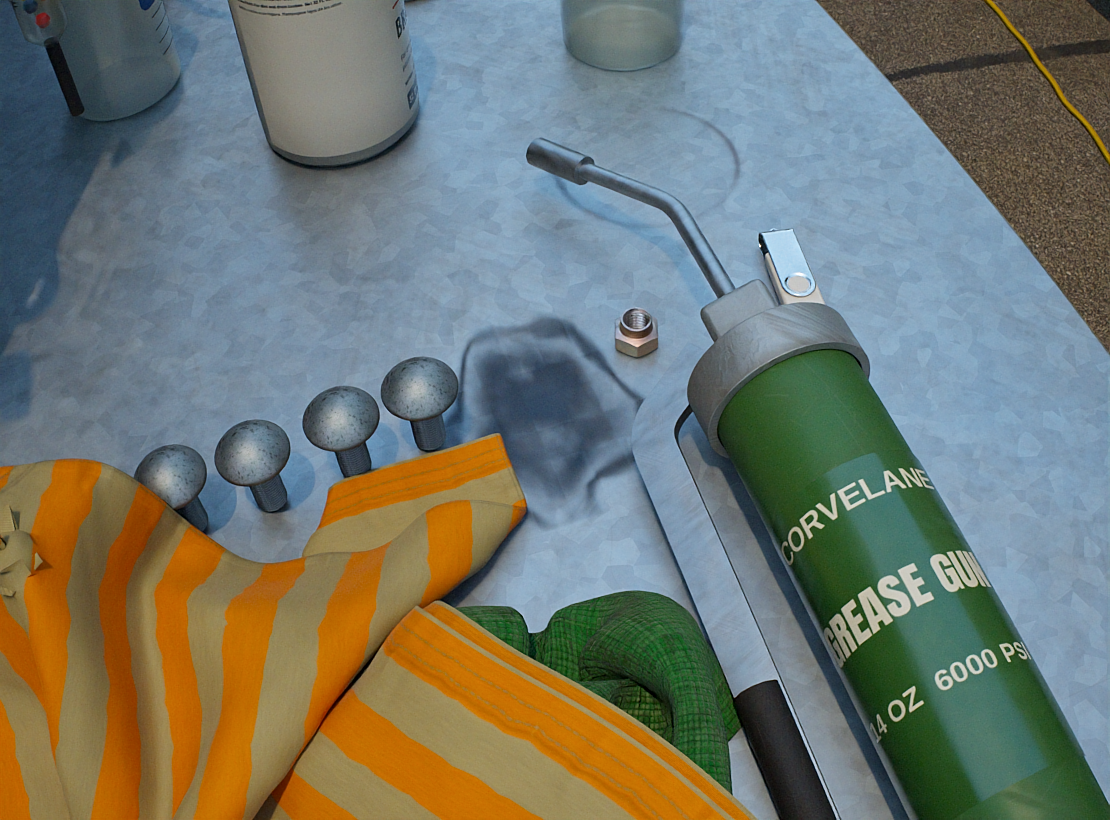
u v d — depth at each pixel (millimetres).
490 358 540
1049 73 2077
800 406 434
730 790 361
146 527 439
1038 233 1837
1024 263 560
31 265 596
